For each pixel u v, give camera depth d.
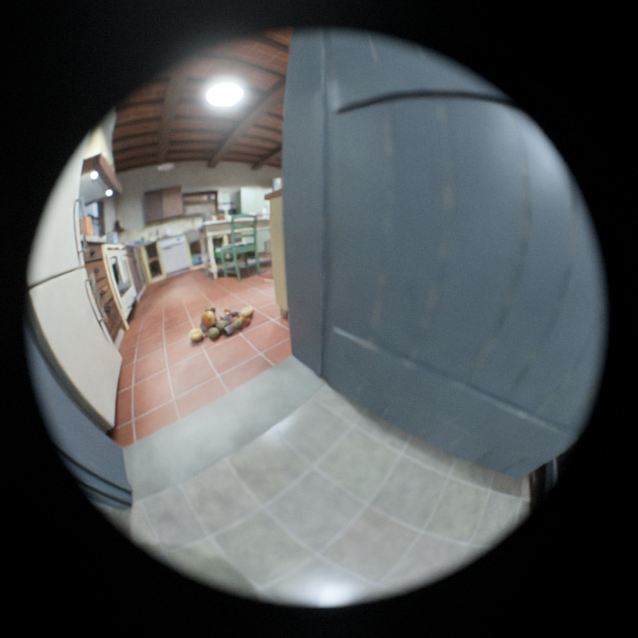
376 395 0.506
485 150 0.099
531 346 0.153
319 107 0.249
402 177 0.239
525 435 0.138
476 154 0.117
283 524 0.217
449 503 0.192
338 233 0.399
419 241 0.277
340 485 0.330
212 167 2.820
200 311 1.314
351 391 0.588
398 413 0.462
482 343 0.241
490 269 0.195
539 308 0.131
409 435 0.452
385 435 0.469
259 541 0.156
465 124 0.090
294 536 0.185
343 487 0.324
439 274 0.274
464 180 0.162
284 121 0.349
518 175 0.078
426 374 0.343
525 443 0.131
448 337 0.296
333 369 0.615
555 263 0.084
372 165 0.264
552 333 0.110
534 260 0.120
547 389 0.114
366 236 0.352
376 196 0.295
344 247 0.404
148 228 2.398
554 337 0.106
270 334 1.027
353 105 0.189
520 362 0.176
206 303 1.468
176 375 0.663
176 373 0.675
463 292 0.248
